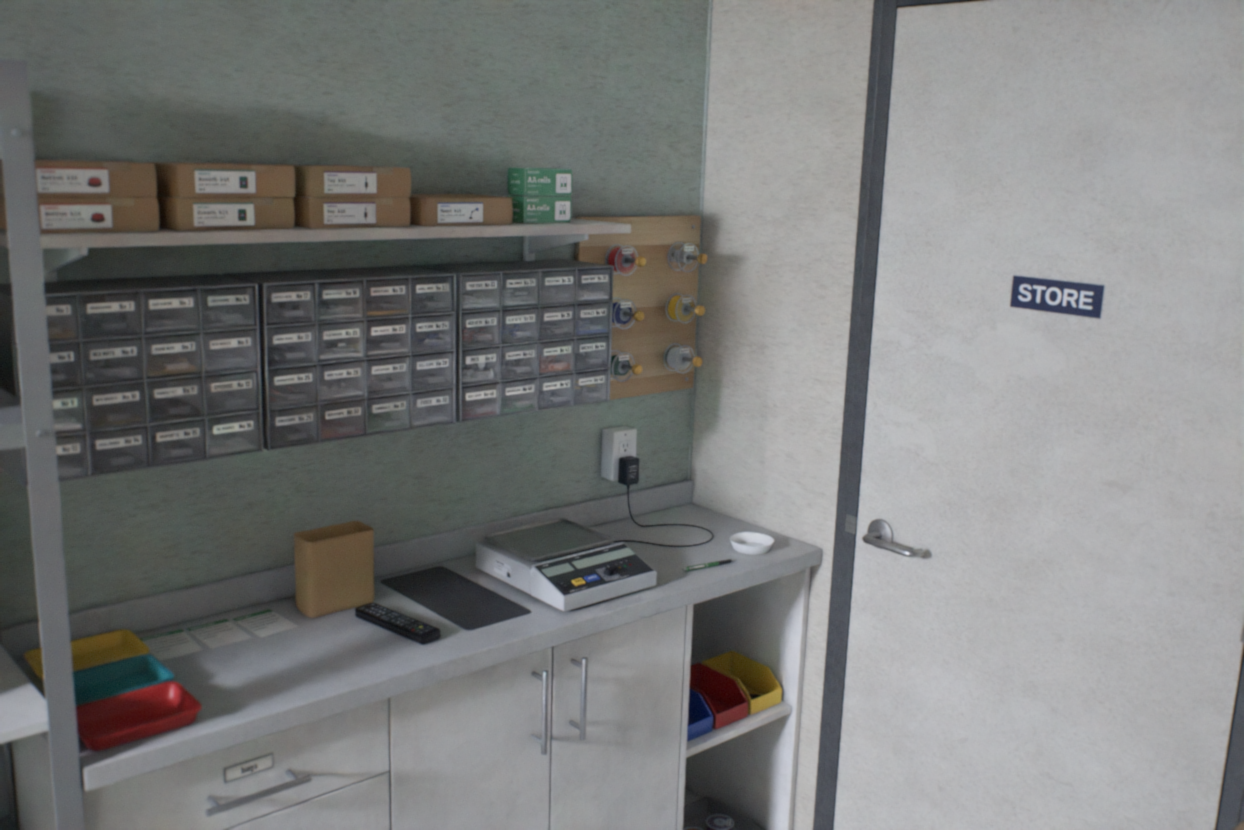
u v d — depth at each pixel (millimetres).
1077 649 2208
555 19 2458
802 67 2553
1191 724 2060
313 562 2155
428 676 2003
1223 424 1958
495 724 2162
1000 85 2191
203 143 2028
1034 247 2178
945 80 2278
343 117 2188
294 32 2097
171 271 2032
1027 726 2309
